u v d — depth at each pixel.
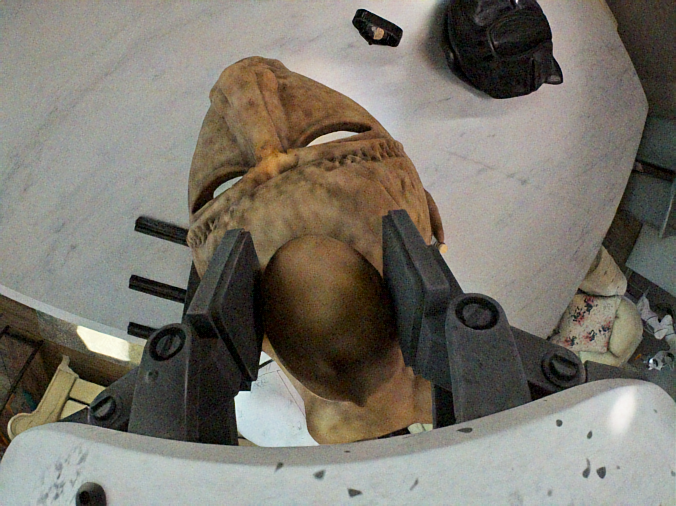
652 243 2.215
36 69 0.234
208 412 0.058
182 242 0.422
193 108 0.362
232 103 0.138
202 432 0.055
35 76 0.238
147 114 0.343
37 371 1.036
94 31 0.252
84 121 0.309
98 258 0.403
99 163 0.345
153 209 0.405
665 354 1.498
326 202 0.118
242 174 0.158
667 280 1.948
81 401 1.005
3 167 0.270
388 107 0.441
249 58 0.196
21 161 0.284
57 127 0.293
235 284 0.071
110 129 0.331
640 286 2.473
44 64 0.237
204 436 0.054
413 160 0.493
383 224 0.089
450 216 0.566
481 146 0.517
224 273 0.069
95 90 0.296
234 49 0.341
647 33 0.607
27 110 0.256
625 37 0.752
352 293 0.077
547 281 0.785
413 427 1.804
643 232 2.354
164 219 0.417
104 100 0.308
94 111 0.309
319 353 0.075
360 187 0.118
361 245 0.125
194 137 0.381
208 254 0.136
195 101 0.359
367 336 0.077
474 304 0.055
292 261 0.079
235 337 0.065
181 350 0.050
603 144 0.625
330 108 0.163
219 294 0.062
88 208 0.365
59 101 0.277
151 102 0.337
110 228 0.392
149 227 0.396
